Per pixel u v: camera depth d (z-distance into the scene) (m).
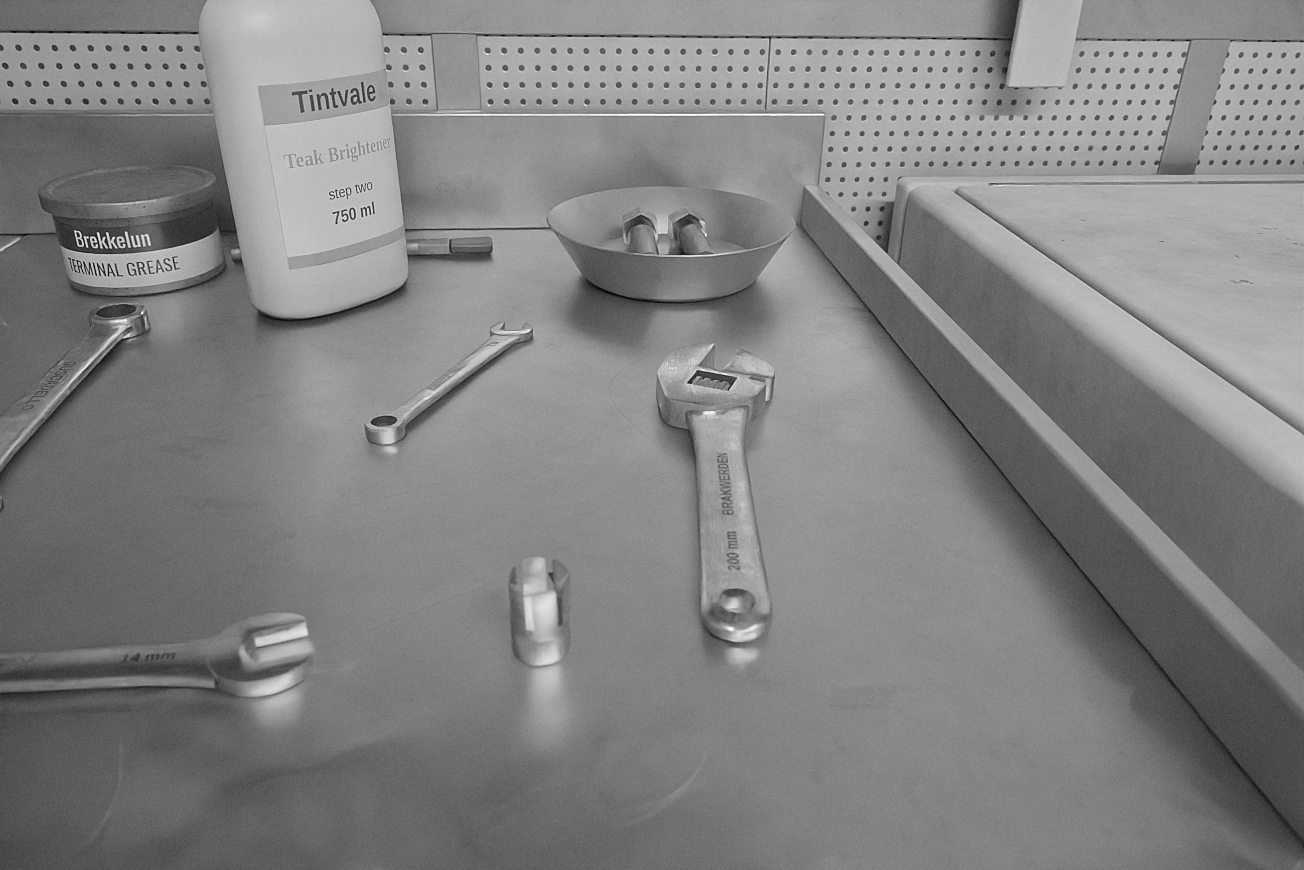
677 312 0.564
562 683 0.293
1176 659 0.294
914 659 0.305
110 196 0.560
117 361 0.490
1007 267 0.533
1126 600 0.319
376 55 0.525
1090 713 0.285
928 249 0.641
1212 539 0.370
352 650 0.304
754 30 0.669
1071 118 0.723
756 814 0.251
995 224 0.591
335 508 0.375
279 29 0.475
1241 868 0.240
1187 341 0.435
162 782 0.257
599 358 0.504
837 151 0.717
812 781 0.261
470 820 0.248
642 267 0.549
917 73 0.697
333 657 0.301
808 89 0.694
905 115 0.710
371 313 0.554
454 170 0.680
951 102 0.709
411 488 0.389
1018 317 0.520
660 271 0.550
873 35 0.678
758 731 0.277
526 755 0.268
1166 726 0.281
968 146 0.725
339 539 0.357
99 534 0.357
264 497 0.381
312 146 0.504
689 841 0.244
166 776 0.259
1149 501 0.409
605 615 0.321
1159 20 0.693
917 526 0.371
